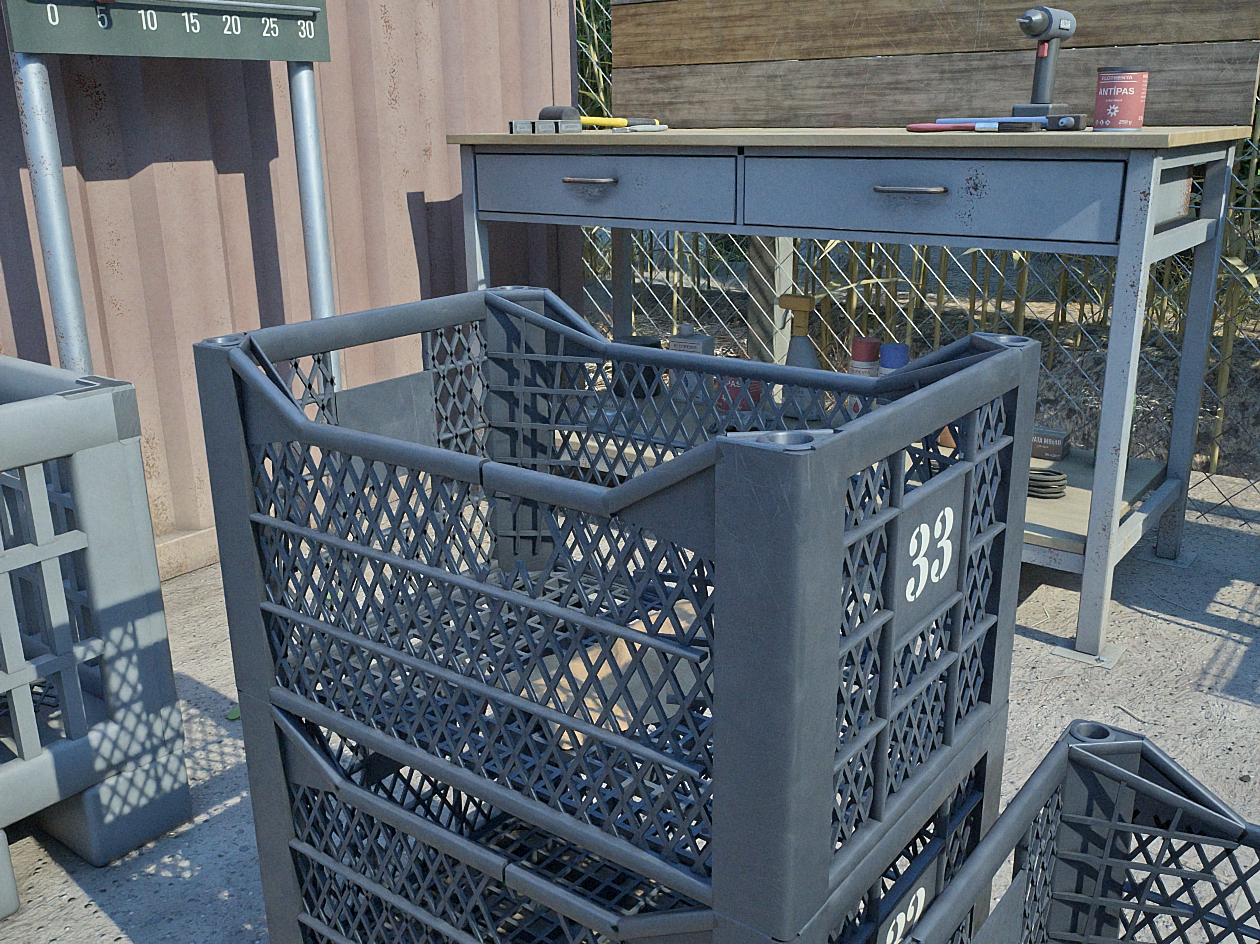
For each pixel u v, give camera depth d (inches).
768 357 120.81
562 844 48.14
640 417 42.40
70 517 59.52
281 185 95.08
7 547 64.61
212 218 90.57
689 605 39.50
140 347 89.09
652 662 37.44
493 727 35.02
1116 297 70.61
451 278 114.10
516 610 28.96
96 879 55.91
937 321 165.85
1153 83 86.97
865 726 27.99
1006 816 30.31
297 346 37.18
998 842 29.37
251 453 34.51
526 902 44.57
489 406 44.93
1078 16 88.98
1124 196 69.03
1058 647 78.37
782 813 24.93
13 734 58.27
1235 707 70.60
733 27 106.99
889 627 27.65
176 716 58.56
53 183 72.55
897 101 99.28
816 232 82.15
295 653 35.63
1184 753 65.60
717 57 108.76
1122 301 70.45
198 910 53.64
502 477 27.68
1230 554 94.49
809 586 23.56
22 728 52.45
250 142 93.70
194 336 91.05
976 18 93.62
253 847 58.25
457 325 42.75
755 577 23.82
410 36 103.16
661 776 27.29
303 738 36.21
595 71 177.08
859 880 28.52
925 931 26.11
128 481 54.31
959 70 95.45
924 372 34.55
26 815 53.12
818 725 25.08
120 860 57.34
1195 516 103.40
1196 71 85.06
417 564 30.77
